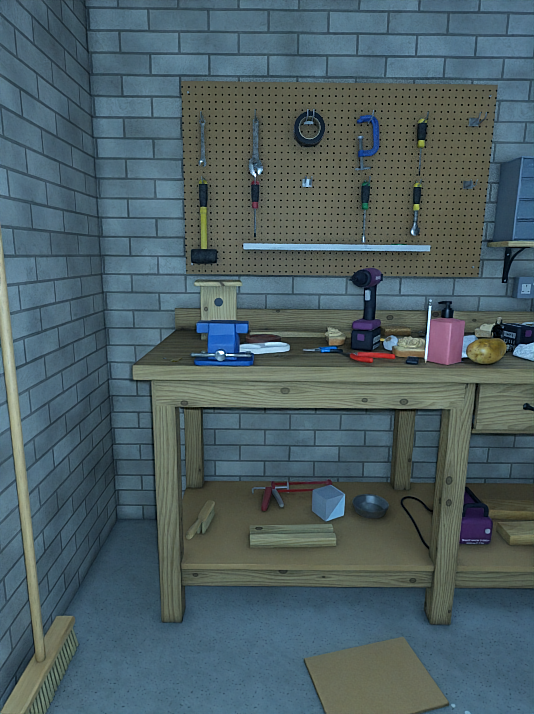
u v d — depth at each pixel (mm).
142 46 1787
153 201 1904
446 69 1805
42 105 1430
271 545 1639
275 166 1857
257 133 1814
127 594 1716
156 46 1787
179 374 1354
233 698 1319
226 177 1865
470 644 1511
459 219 1900
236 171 1860
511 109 1835
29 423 1371
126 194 1898
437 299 1989
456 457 1462
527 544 1670
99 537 1960
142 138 1855
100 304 1944
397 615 1630
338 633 1549
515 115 1840
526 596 1728
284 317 1970
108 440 2060
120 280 1970
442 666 1429
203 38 1782
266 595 1719
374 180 1868
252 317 1970
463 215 1896
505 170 1834
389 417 2098
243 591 1738
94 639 1515
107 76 1808
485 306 1995
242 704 1302
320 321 1974
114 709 1283
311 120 1804
